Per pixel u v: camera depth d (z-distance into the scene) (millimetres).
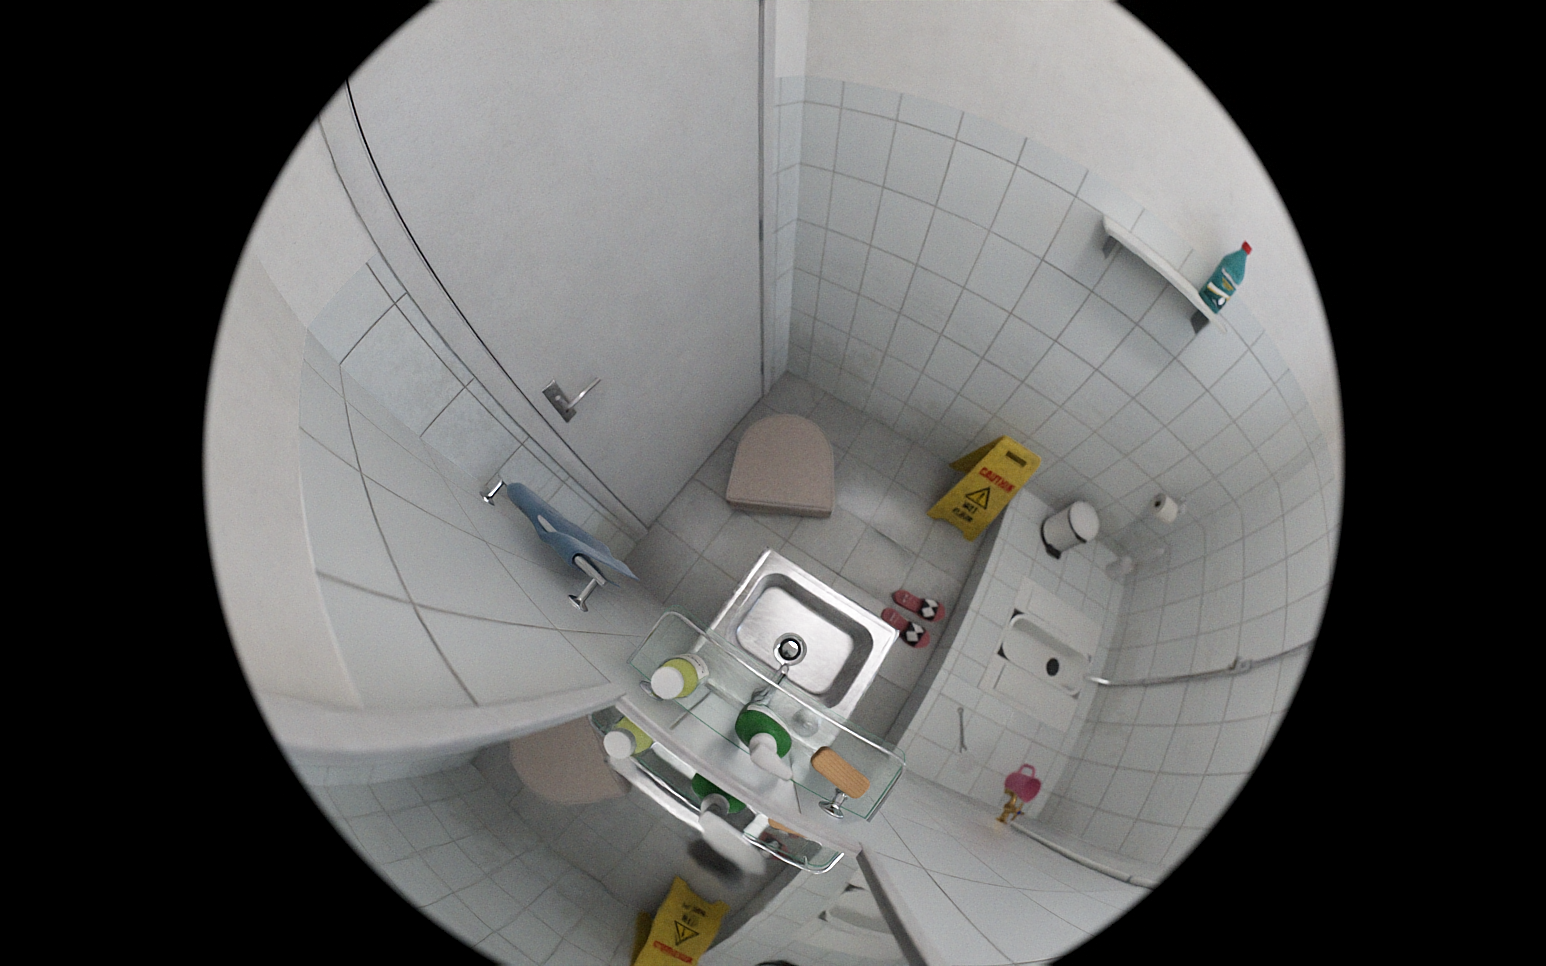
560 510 1095
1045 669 1371
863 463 1946
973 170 816
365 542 182
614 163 607
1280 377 388
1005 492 1456
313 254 192
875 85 747
